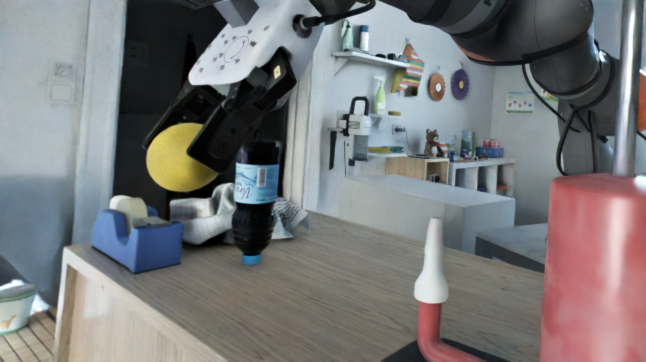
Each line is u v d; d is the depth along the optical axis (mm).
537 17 694
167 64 3928
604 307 221
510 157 4317
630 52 252
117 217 570
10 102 1522
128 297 475
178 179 322
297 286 519
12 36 1519
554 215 252
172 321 417
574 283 232
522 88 4276
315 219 852
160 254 544
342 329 423
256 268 569
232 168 4487
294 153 2602
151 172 328
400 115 2985
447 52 3740
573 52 759
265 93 324
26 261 1579
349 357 375
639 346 215
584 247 229
